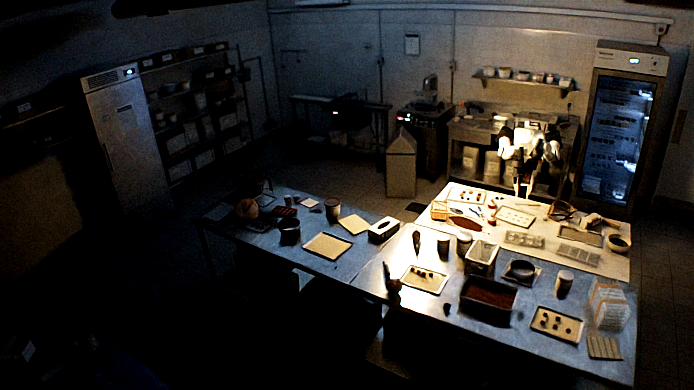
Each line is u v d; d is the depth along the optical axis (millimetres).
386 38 5635
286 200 3334
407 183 4996
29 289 2698
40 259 1016
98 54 4395
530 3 4387
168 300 3642
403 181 4992
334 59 6287
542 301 2163
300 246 2789
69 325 2080
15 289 2604
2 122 3407
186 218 4984
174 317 3441
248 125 6842
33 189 967
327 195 5301
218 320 3399
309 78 6733
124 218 4469
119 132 4186
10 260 941
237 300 3619
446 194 3312
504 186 4821
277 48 6830
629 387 1621
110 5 4350
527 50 4648
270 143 7139
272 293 3395
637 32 3871
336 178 5728
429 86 5602
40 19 3709
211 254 4274
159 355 3054
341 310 3127
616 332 1903
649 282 3404
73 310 2271
